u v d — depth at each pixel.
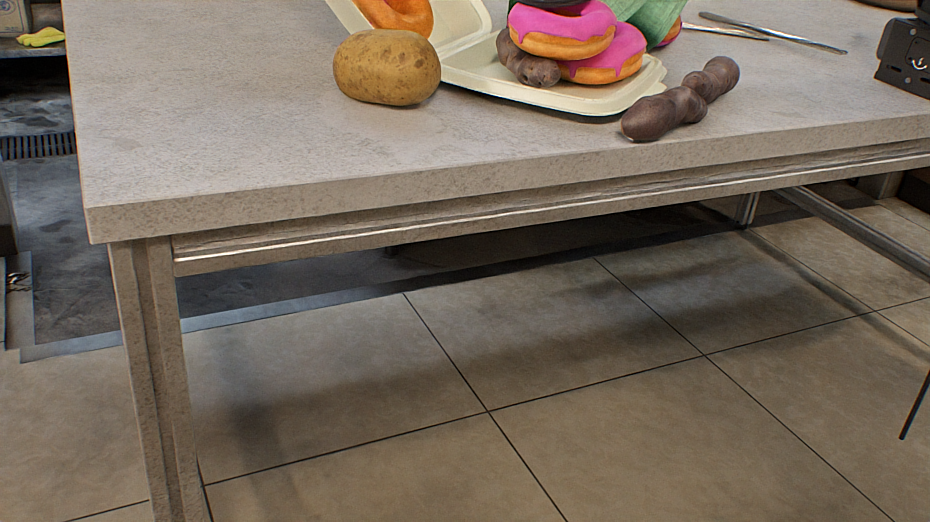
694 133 0.721
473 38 0.880
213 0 0.997
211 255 0.589
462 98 0.756
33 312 1.954
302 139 0.644
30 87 3.239
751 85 0.858
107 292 2.050
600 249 2.431
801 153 0.776
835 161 0.832
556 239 2.469
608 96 0.724
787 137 0.758
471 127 0.694
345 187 0.594
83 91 0.699
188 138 0.629
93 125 0.637
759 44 1.009
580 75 0.788
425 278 2.216
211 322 1.970
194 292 2.079
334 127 0.671
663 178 0.733
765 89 0.849
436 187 0.626
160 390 0.638
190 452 0.669
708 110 0.778
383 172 0.602
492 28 0.982
